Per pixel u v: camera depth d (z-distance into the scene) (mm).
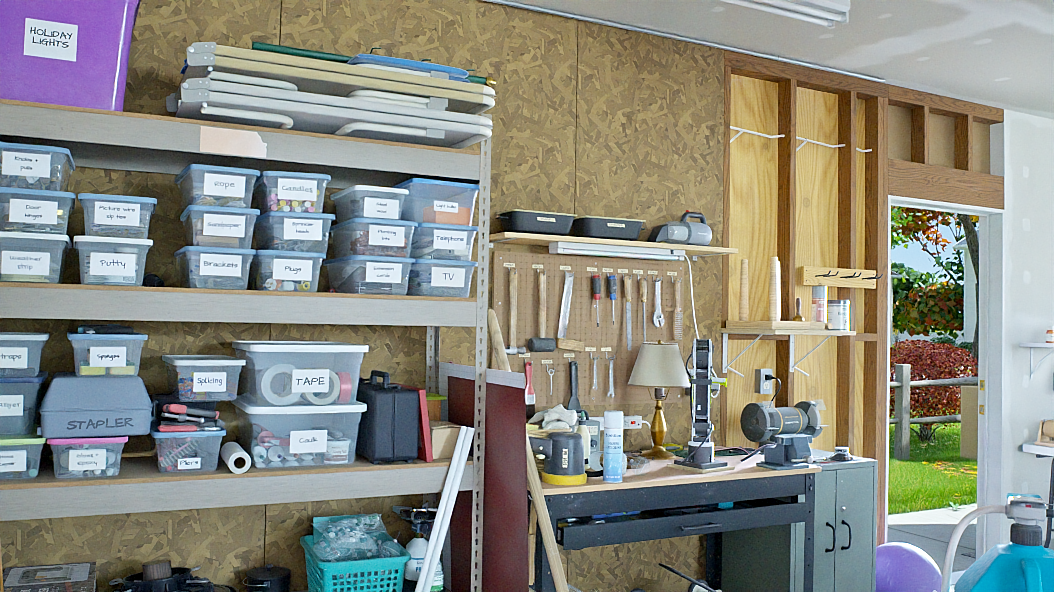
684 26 3716
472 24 3441
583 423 3205
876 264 4441
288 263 2646
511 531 2739
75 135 2364
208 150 2521
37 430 2337
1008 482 4882
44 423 2330
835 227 4422
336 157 2692
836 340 4409
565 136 3621
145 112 2895
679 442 3851
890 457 8760
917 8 3423
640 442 3758
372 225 2787
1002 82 4405
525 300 3522
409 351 3297
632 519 3233
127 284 2473
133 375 2656
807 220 4336
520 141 3526
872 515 3764
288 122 2540
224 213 2563
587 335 3621
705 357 3220
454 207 2925
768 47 3966
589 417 3638
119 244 2583
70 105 2406
